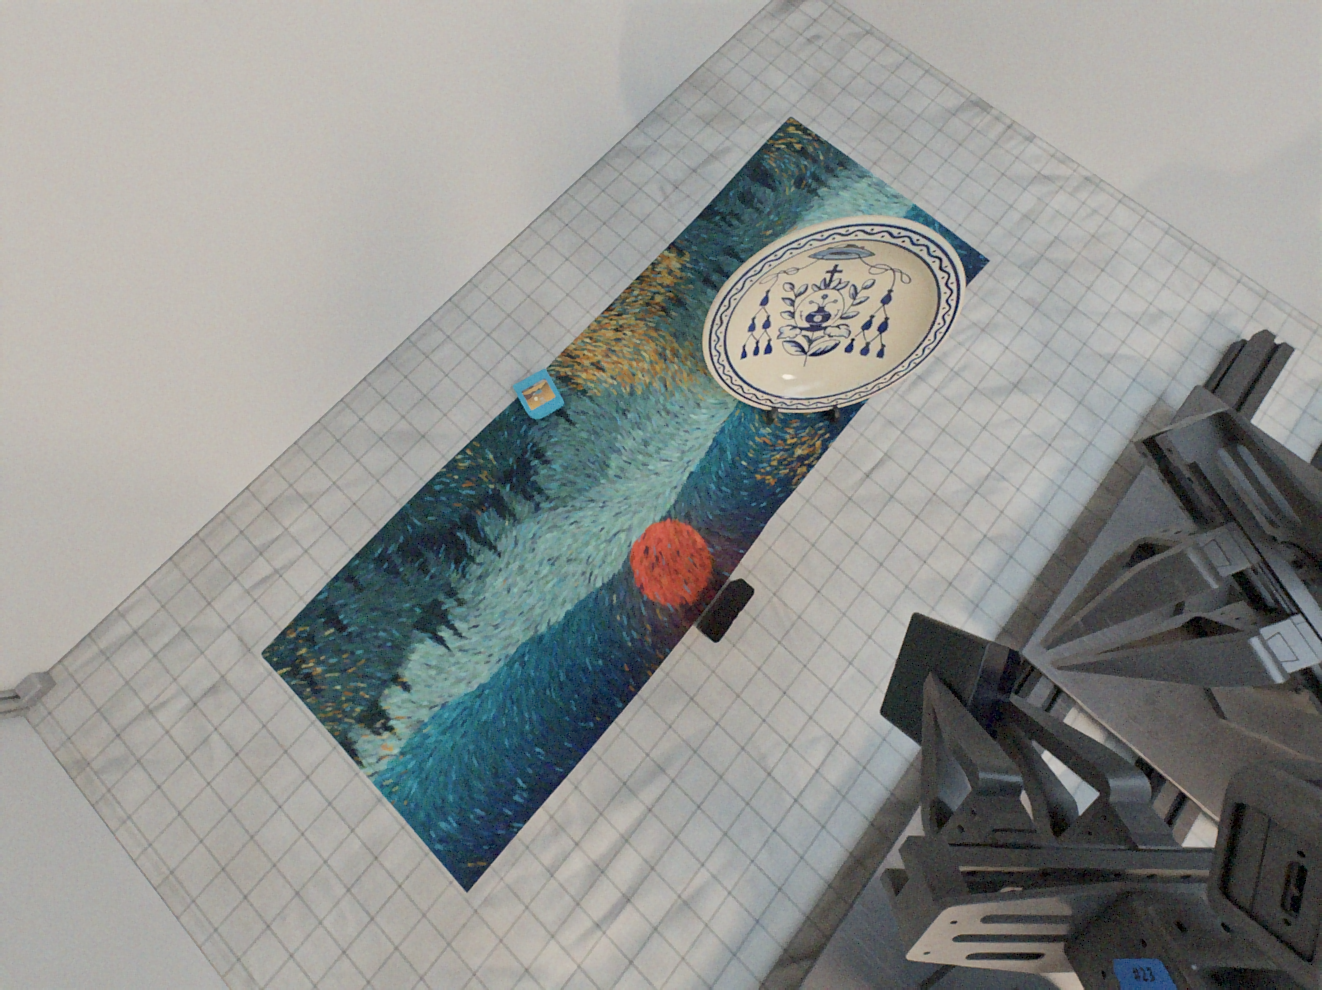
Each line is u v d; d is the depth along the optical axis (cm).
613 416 65.7
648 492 63.4
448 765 56.3
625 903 53.5
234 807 55.2
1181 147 66.4
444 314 68.8
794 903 53.7
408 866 54.1
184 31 33.6
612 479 63.7
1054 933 19.8
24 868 46.9
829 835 55.2
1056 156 75.6
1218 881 15.1
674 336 68.3
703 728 57.4
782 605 60.6
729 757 56.8
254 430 58.6
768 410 66.1
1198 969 16.4
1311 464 64.7
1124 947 18.3
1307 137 58.5
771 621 60.2
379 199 52.0
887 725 57.7
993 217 73.1
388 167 50.5
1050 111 73.1
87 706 57.3
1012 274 71.0
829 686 58.6
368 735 56.9
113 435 46.8
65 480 46.2
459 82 50.5
